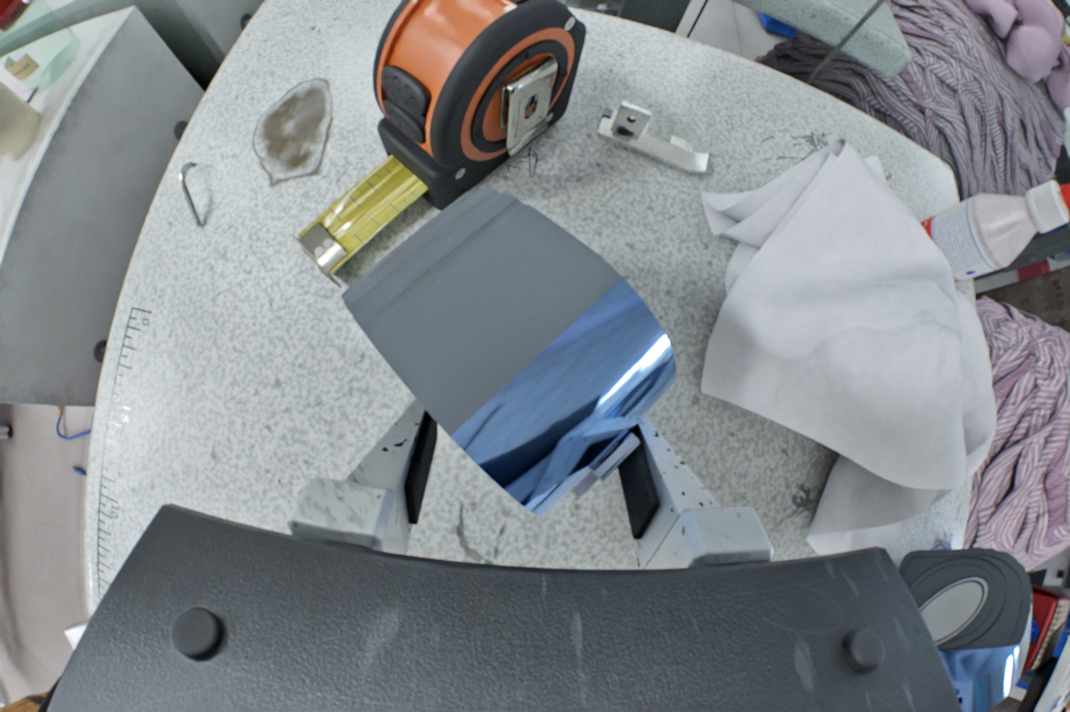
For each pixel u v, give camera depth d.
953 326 0.081
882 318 0.101
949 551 0.134
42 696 0.439
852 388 0.109
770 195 0.154
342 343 0.165
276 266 0.169
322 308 0.167
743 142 0.194
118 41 0.223
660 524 0.077
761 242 0.161
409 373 0.070
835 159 0.123
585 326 0.071
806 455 0.169
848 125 0.205
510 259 0.076
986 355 0.115
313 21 0.194
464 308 0.073
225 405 0.158
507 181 0.181
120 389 0.155
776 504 0.164
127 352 0.158
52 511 0.773
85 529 0.141
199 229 0.170
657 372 0.077
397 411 0.162
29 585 0.709
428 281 0.078
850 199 0.123
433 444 0.100
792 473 0.167
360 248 0.172
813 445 0.170
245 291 0.166
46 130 0.196
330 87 0.186
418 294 0.077
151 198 0.336
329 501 0.061
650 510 0.079
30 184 0.189
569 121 0.189
